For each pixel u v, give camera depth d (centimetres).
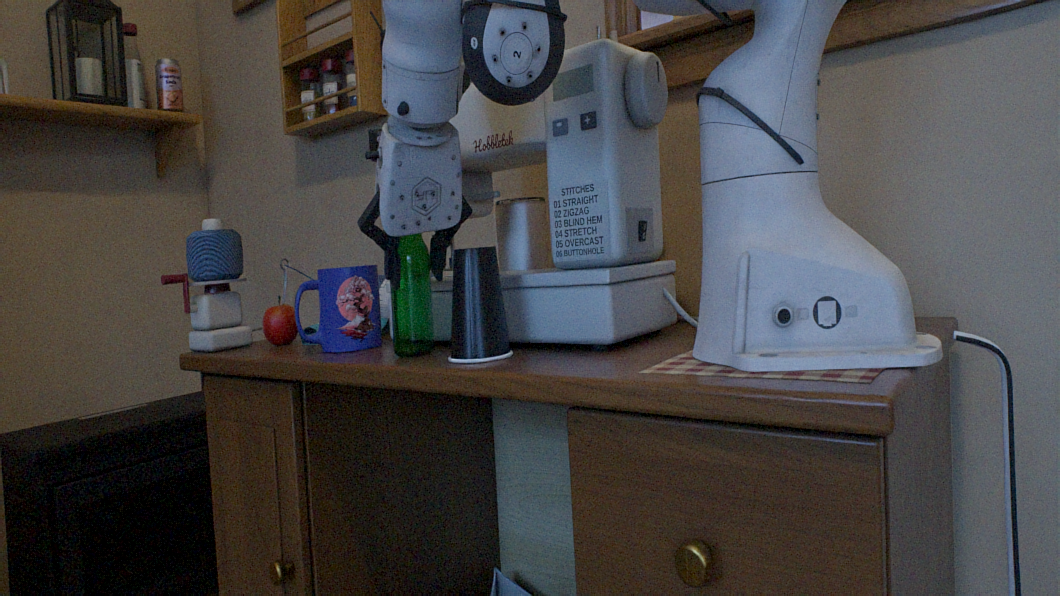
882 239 90.2
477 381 72.3
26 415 167.0
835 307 59.5
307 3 166.0
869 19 88.3
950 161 84.7
